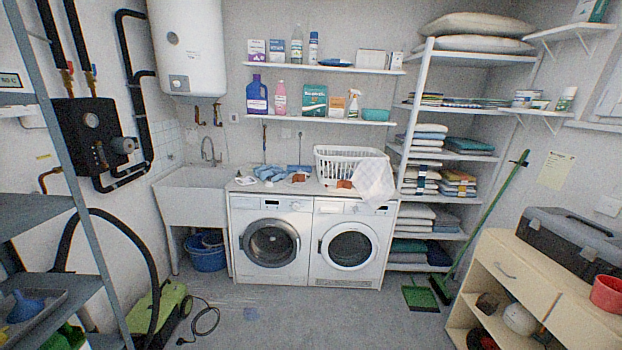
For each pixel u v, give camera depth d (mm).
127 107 1434
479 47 1444
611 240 918
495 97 1795
